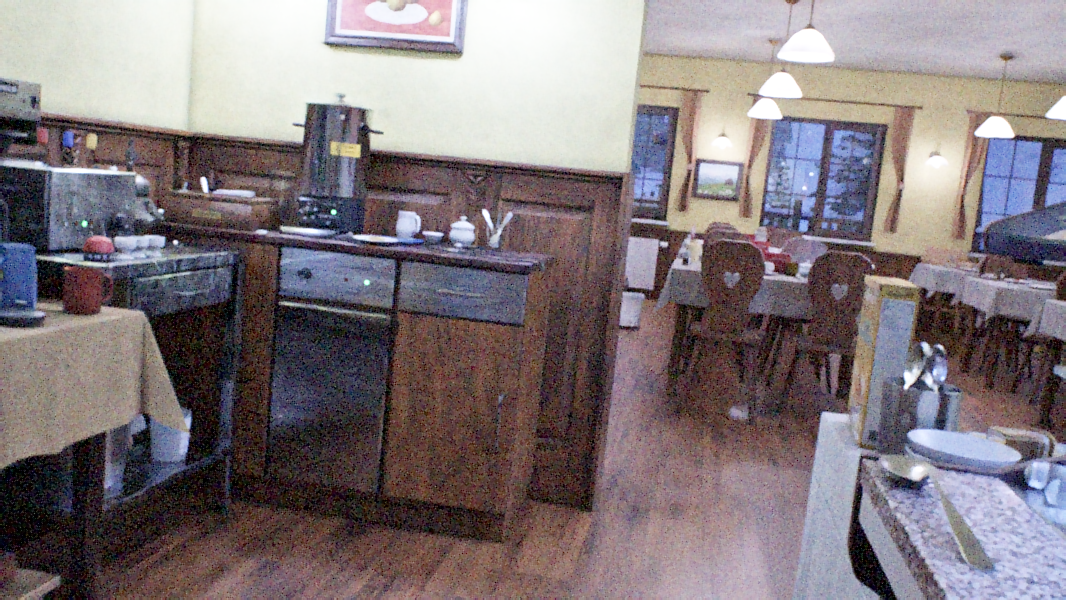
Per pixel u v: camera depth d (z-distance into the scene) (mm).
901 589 873
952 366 7598
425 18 3275
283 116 3422
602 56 3185
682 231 10256
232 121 3462
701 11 7655
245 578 2509
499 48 3248
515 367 2808
